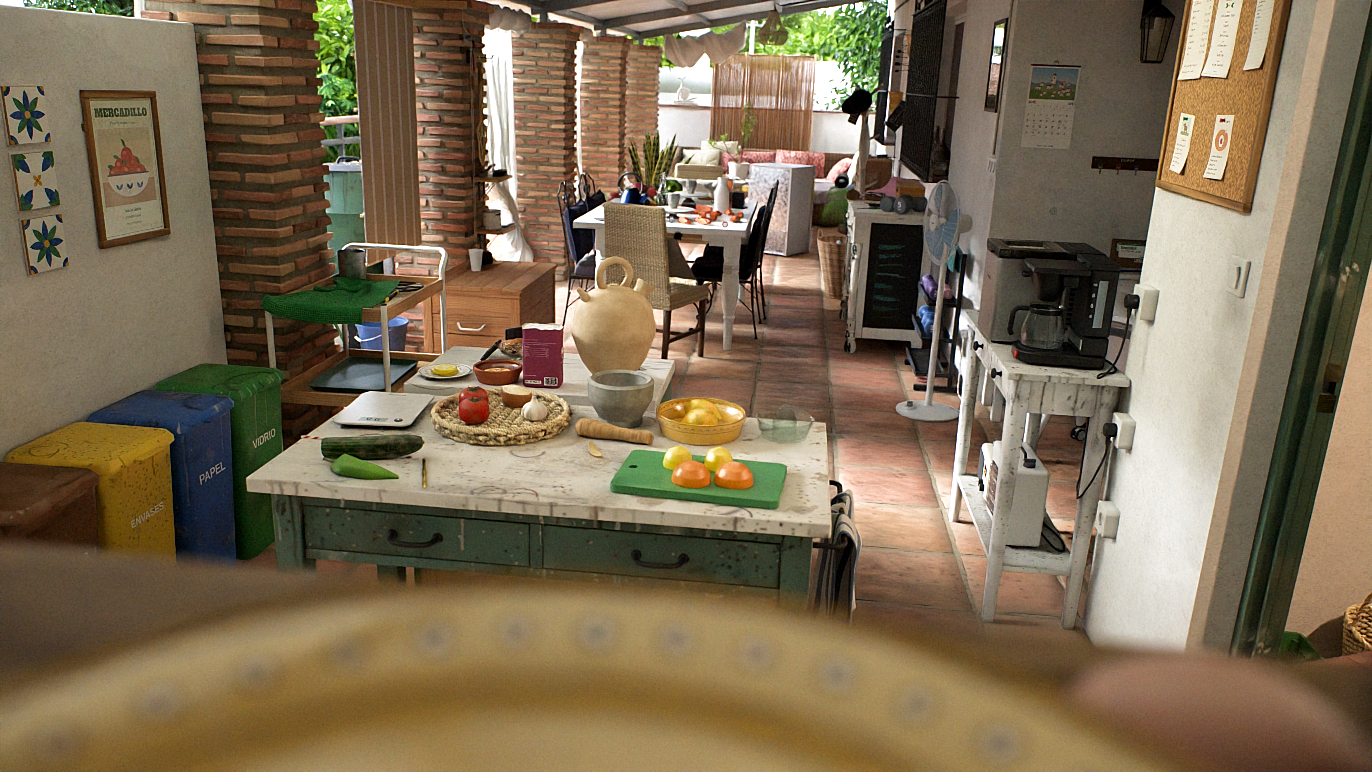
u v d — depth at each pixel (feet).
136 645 0.509
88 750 0.452
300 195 12.530
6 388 9.038
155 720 0.473
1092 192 16.942
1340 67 6.713
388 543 6.450
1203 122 8.279
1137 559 9.200
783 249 32.679
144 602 0.793
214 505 10.456
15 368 9.128
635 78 41.415
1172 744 0.561
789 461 6.888
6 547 0.873
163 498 9.546
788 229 32.119
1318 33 6.670
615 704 0.517
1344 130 6.796
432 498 6.176
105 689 0.481
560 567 6.362
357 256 12.936
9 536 7.755
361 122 15.925
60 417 9.738
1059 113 16.618
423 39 18.043
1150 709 0.586
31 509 7.808
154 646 0.513
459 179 18.685
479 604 0.570
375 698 0.508
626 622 0.564
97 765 0.446
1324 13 6.633
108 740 0.458
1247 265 7.320
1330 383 7.261
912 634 0.545
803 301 25.971
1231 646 7.940
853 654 0.537
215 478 10.422
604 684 0.527
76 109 9.673
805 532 5.966
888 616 10.704
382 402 7.594
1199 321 8.169
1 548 0.870
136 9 21.306
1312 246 7.054
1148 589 8.881
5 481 8.197
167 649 0.513
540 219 26.966
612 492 6.264
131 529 9.122
